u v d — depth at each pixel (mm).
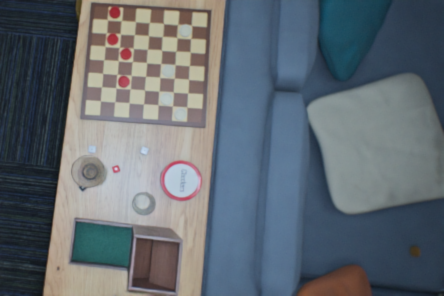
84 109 959
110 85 965
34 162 1859
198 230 929
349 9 1186
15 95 1902
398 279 1354
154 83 964
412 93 1317
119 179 948
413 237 1363
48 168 1854
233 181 1060
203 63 968
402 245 1357
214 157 1080
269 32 1111
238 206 1052
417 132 1292
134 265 807
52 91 1901
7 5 1961
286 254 990
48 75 1911
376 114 1314
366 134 1320
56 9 1954
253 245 1038
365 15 1239
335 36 1204
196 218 933
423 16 1467
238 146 1072
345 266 1284
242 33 1112
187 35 968
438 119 1424
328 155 1332
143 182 946
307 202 1379
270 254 997
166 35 979
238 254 1036
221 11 996
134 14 987
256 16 1118
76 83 980
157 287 753
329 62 1321
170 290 741
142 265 819
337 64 1311
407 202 1302
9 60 1925
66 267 924
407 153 1285
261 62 1100
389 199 1290
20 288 1787
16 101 1898
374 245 1359
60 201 944
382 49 1452
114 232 925
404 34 1456
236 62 1102
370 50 1454
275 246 997
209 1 1000
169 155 953
